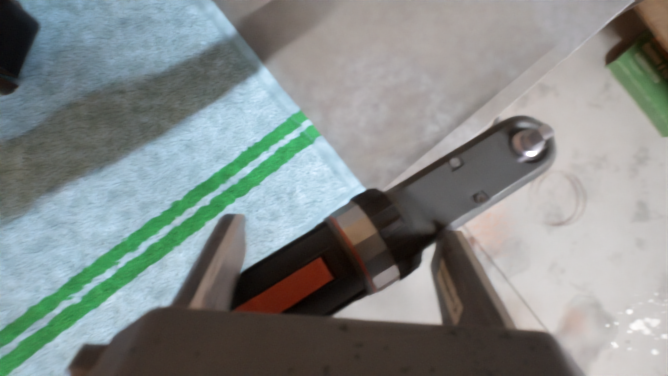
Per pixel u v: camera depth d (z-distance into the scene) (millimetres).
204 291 106
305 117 298
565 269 1289
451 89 326
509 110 1323
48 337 253
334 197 295
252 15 305
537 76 341
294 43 308
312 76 308
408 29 326
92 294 260
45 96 269
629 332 1299
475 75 331
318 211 292
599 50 1412
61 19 277
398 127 314
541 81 1357
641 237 1350
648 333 1311
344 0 320
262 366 75
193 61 289
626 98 1407
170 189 276
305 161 294
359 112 311
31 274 256
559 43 349
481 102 329
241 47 296
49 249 259
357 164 305
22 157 263
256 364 76
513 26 343
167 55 286
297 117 297
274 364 76
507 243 1266
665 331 1323
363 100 312
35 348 251
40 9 276
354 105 311
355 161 305
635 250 1340
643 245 1348
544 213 1300
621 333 1295
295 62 307
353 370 76
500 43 339
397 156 311
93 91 275
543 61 344
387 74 318
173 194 276
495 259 1252
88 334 257
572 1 357
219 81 290
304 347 80
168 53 287
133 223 269
